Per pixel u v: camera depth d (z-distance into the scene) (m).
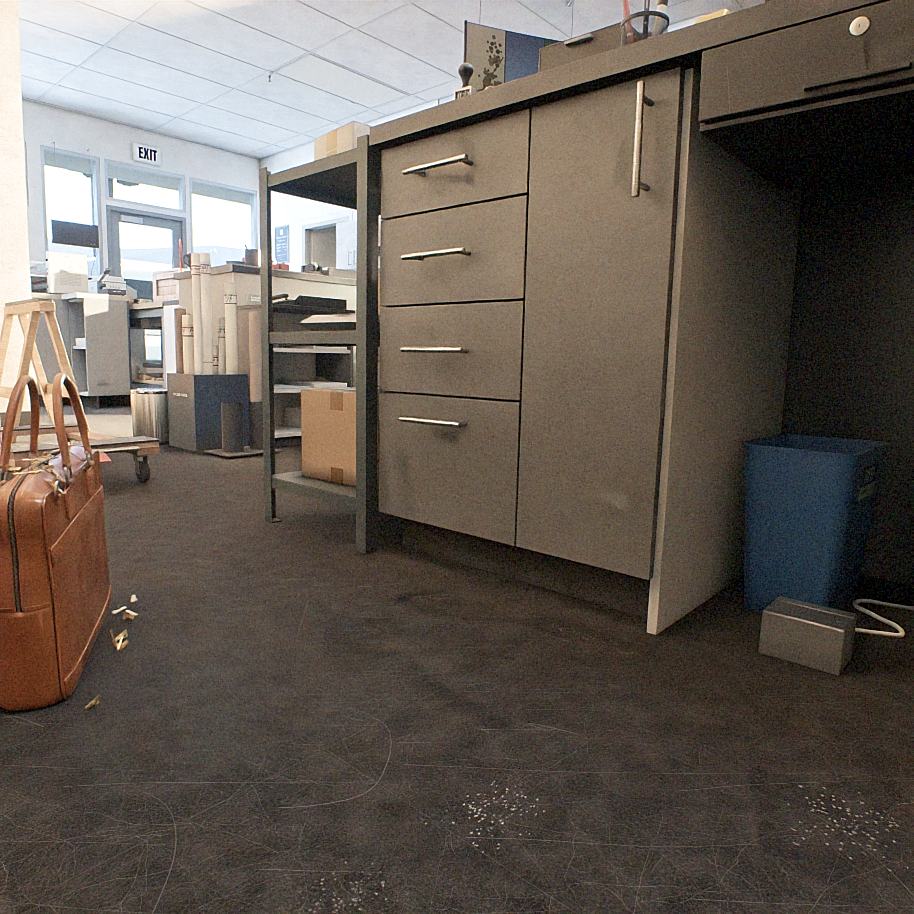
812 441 1.360
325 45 5.383
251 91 6.375
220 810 0.664
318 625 1.132
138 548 1.546
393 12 4.836
